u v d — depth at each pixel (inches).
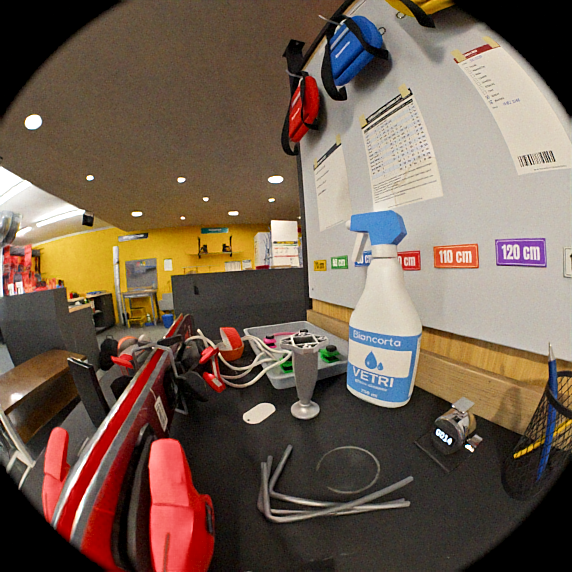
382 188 12.20
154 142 50.24
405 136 9.10
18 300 33.51
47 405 25.47
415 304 10.87
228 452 6.77
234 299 69.38
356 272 16.29
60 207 75.13
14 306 31.97
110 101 23.10
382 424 7.83
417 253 10.34
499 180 4.69
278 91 37.82
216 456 6.45
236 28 15.06
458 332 8.02
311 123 16.26
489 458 3.19
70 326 53.36
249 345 20.43
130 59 13.41
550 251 2.96
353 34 5.93
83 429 5.38
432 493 3.22
